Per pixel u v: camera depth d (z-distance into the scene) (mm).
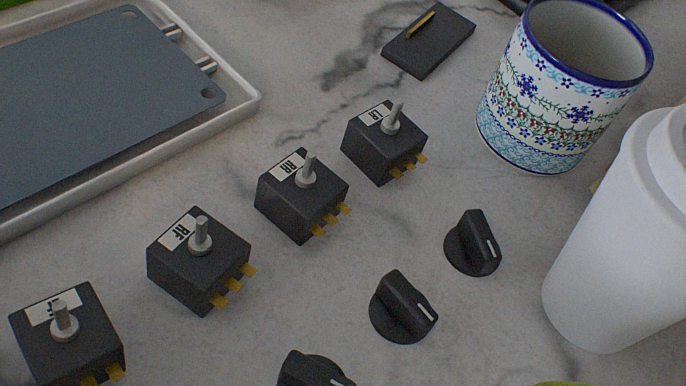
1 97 396
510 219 444
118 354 306
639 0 648
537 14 458
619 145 516
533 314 401
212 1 511
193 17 495
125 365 321
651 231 301
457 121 491
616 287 338
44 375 288
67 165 377
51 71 417
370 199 427
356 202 423
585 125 432
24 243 355
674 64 603
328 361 349
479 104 490
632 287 330
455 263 407
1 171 365
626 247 319
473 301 397
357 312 375
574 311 375
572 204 465
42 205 353
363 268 394
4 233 344
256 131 441
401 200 432
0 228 340
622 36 456
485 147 481
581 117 425
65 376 291
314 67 492
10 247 352
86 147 387
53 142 384
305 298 373
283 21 516
